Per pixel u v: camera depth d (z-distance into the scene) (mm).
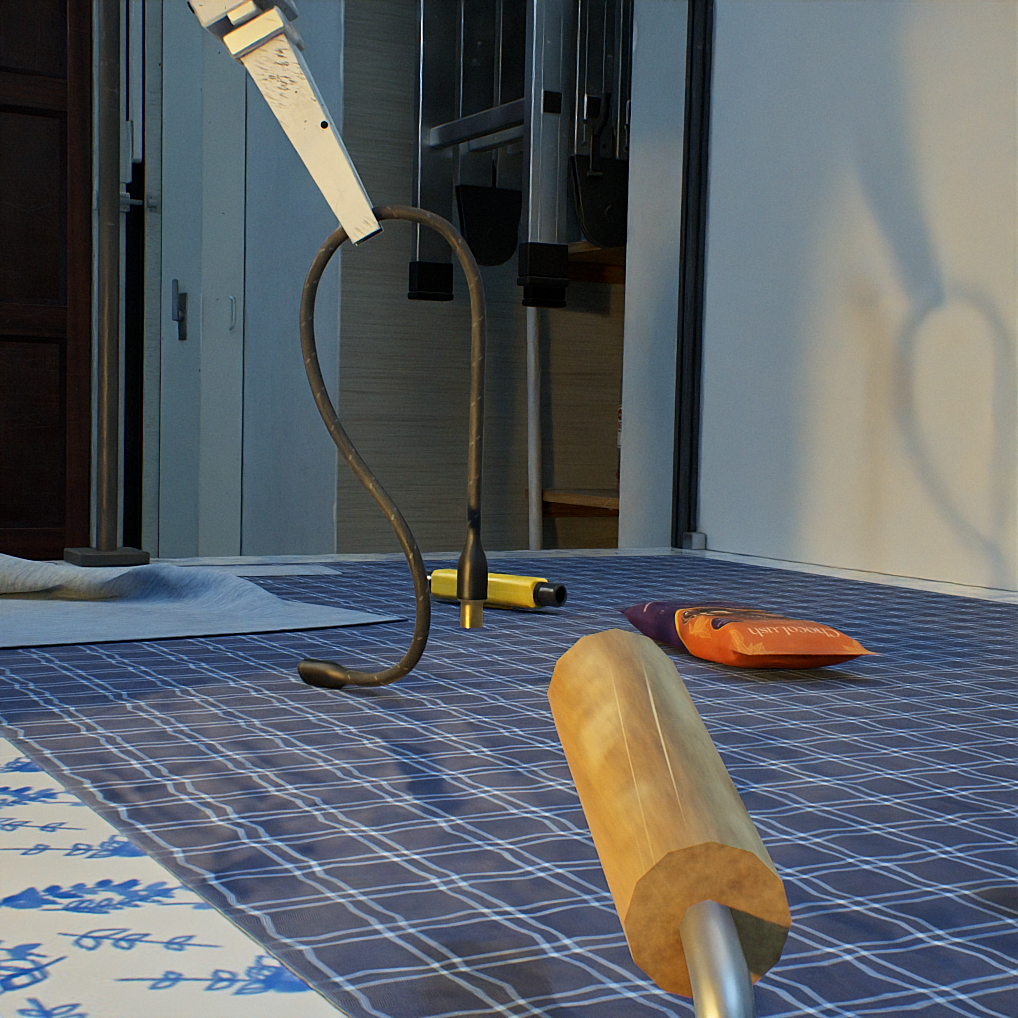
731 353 1723
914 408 1488
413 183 2543
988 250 1411
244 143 3106
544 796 588
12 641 933
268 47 786
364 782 604
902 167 1502
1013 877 500
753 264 1691
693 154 1749
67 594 1152
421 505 2817
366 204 798
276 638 984
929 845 535
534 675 864
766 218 1672
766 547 1674
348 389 2741
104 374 1433
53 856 501
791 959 417
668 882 253
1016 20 1385
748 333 1698
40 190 3237
